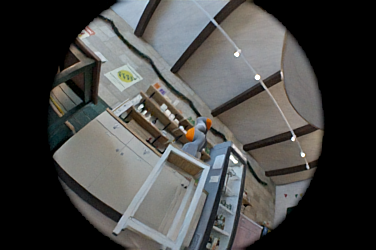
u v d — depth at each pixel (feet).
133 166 4.275
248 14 5.975
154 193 4.356
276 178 13.875
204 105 11.123
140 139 4.758
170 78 9.639
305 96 1.310
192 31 7.882
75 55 2.222
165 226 4.056
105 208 3.391
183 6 7.002
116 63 7.083
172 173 5.122
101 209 3.308
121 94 6.570
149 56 8.617
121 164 4.056
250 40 6.870
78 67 2.142
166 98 7.577
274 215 11.925
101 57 2.889
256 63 7.568
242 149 12.334
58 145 3.226
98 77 2.836
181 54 9.278
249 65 7.292
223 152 7.482
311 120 1.438
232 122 11.439
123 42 8.055
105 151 3.897
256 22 6.084
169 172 5.057
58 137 3.155
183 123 8.080
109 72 6.556
